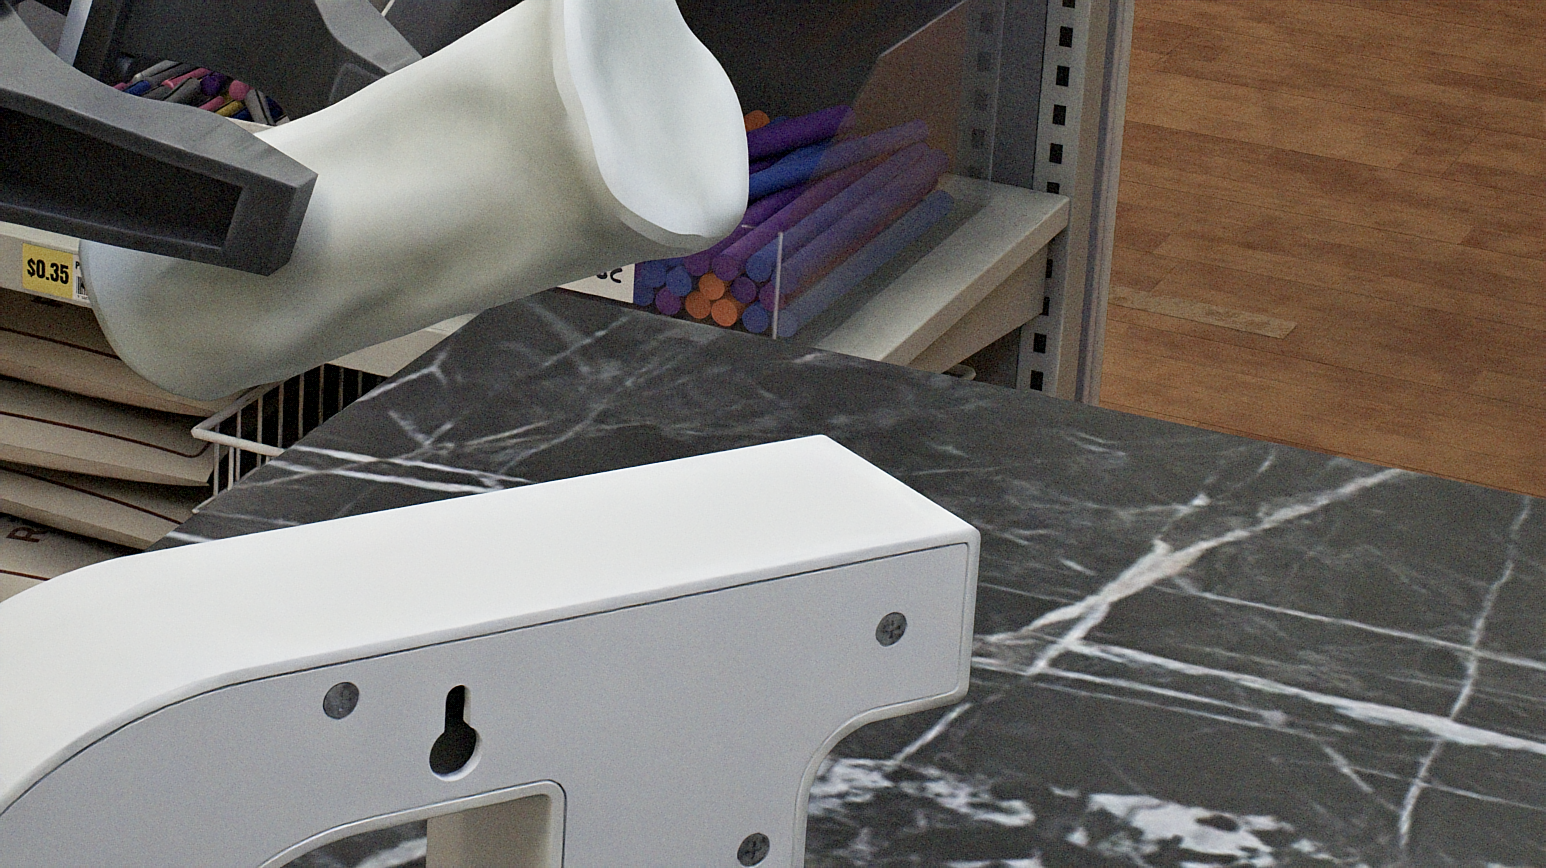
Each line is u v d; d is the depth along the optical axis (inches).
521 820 20.45
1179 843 35.48
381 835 34.94
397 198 25.59
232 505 41.85
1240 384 130.33
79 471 92.88
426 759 19.61
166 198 25.68
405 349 82.87
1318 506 43.18
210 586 19.85
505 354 46.51
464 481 42.76
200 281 26.46
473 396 45.17
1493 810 36.39
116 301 26.72
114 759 18.70
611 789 20.24
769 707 20.61
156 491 93.90
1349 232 145.98
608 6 25.38
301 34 28.09
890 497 21.33
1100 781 36.59
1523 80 166.34
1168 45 169.01
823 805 35.88
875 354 82.31
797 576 20.46
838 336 83.25
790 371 46.40
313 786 19.32
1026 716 37.83
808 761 20.85
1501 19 175.49
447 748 20.31
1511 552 42.20
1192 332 134.91
